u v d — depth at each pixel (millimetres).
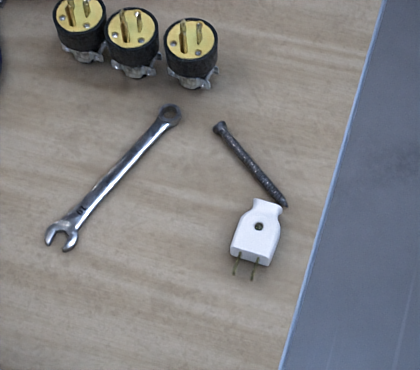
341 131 725
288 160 715
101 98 746
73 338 654
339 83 746
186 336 653
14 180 714
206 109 738
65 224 690
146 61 725
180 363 644
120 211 699
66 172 716
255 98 742
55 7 728
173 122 727
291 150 719
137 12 725
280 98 741
